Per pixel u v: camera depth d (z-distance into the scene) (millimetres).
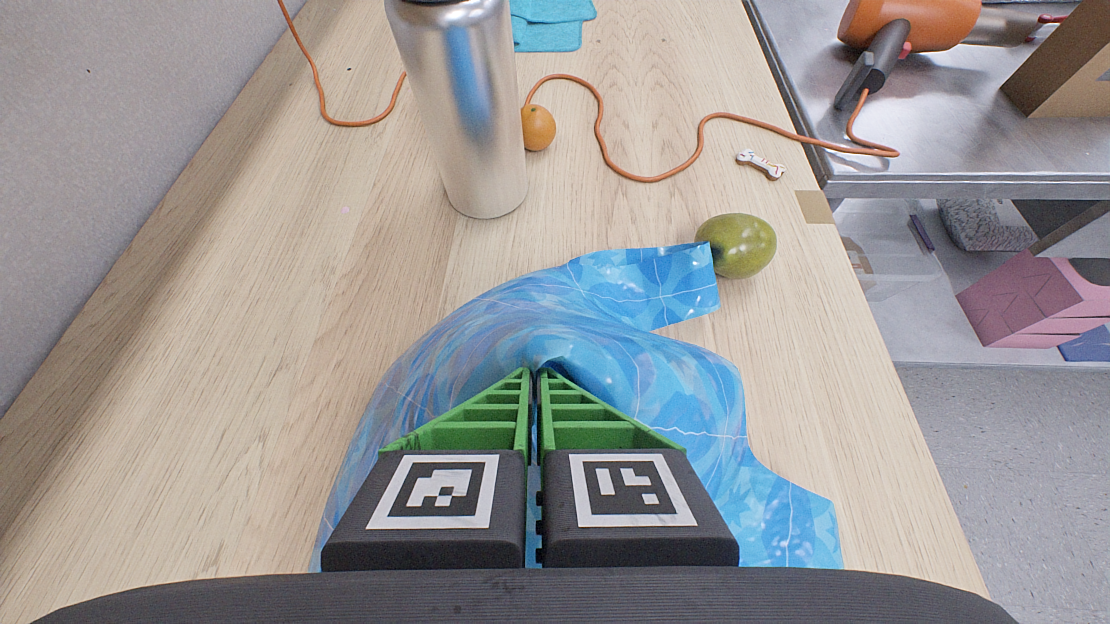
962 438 1146
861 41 551
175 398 347
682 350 213
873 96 523
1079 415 1165
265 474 313
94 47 424
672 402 169
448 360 198
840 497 290
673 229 422
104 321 390
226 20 584
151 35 481
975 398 1201
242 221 452
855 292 375
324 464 315
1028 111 489
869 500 288
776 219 424
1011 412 1177
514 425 92
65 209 402
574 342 142
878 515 283
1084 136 470
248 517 298
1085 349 993
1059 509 1048
